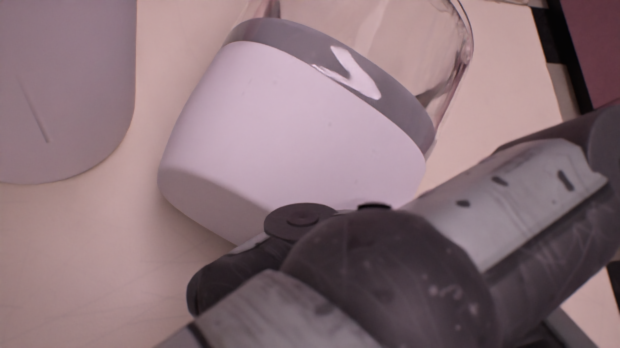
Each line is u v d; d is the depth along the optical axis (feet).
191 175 0.398
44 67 0.327
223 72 0.420
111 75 0.414
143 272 0.559
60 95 0.372
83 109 0.418
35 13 0.275
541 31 5.509
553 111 0.907
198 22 0.687
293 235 0.259
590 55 4.964
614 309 0.811
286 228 0.266
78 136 0.460
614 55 4.720
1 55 0.294
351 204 0.404
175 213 0.593
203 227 0.601
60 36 0.308
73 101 0.393
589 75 4.979
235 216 0.456
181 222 0.593
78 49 0.336
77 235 0.546
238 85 0.405
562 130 0.184
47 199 0.546
